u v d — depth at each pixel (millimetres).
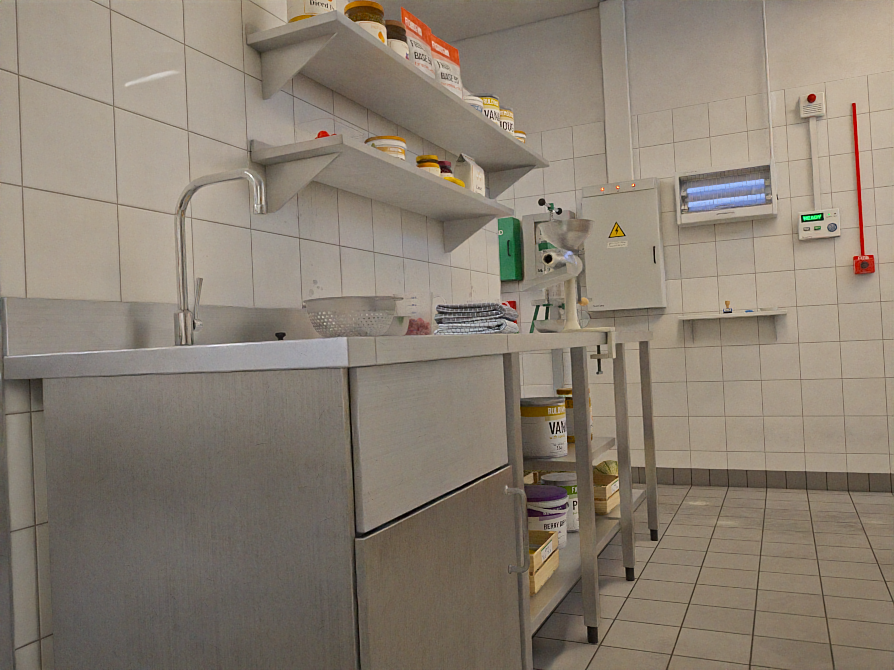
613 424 4323
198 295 1511
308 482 1000
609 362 4331
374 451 1013
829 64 3827
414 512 1110
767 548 2871
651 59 4217
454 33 4627
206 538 1080
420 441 1142
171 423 1108
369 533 996
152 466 1126
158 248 1534
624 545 2570
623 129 4229
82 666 1196
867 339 3760
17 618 1214
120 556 1157
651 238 4089
